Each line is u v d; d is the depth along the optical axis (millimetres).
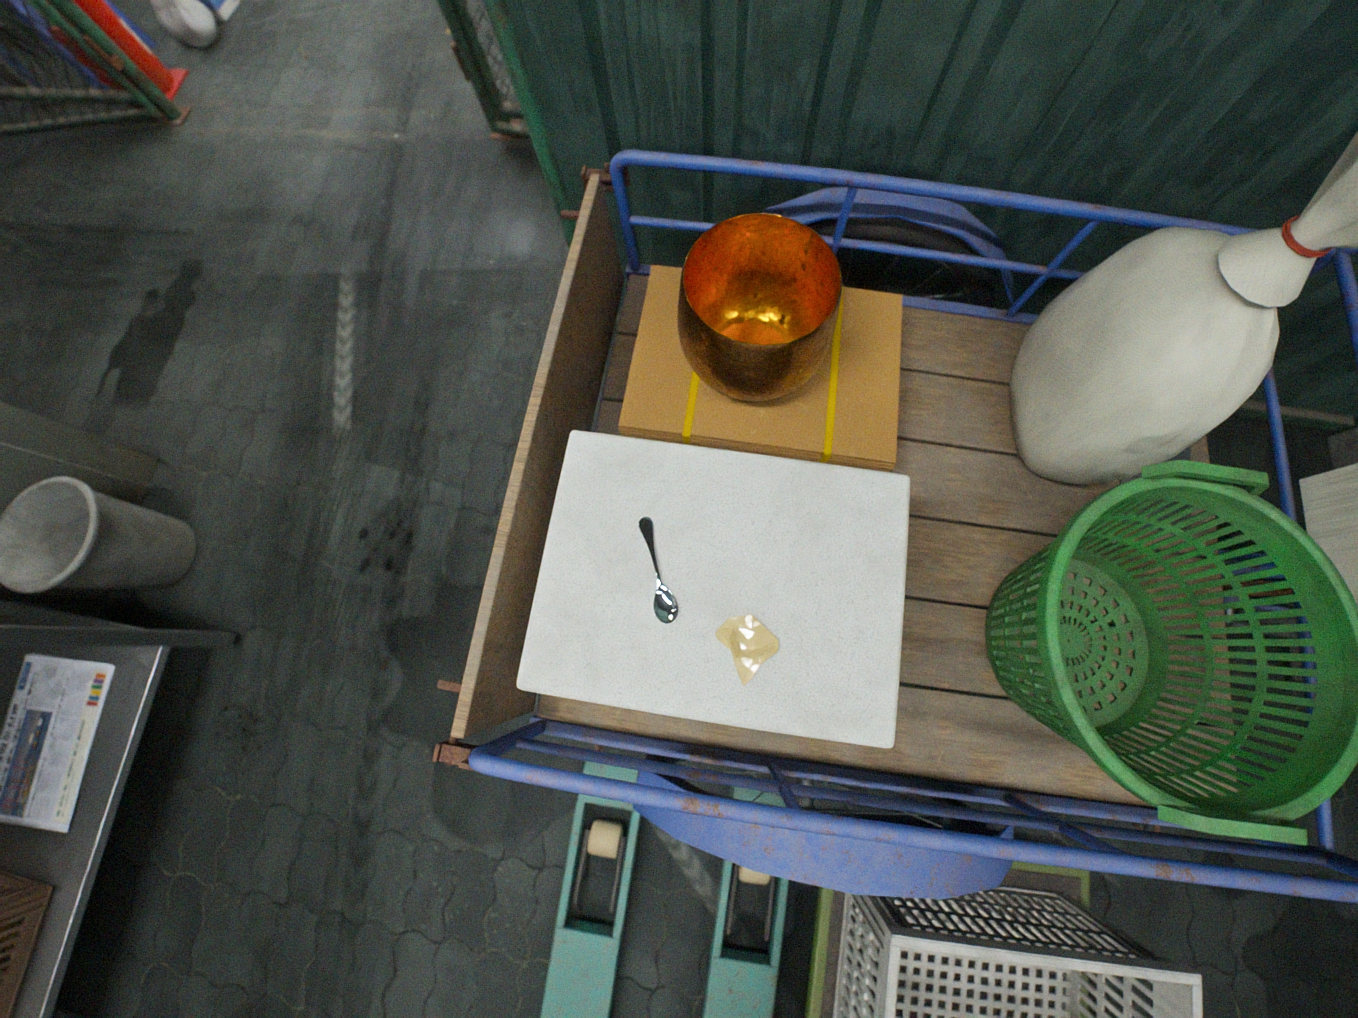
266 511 1507
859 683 589
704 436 854
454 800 1297
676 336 902
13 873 1067
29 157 1926
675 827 732
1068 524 643
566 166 1050
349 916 1232
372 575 1449
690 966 1190
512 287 1676
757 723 581
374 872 1257
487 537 1468
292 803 1301
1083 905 985
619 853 1209
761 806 565
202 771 1325
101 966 1209
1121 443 715
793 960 1187
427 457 1535
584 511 648
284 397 1602
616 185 848
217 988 1194
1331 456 1457
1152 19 655
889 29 722
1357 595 667
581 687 596
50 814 1090
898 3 688
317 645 1404
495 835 1274
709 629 609
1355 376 1264
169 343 1670
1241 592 705
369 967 1202
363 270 1715
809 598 614
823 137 935
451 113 1888
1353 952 1143
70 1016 1181
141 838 1285
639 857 1254
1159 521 731
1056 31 685
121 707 1155
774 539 633
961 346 1003
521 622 763
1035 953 760
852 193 797
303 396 1600
